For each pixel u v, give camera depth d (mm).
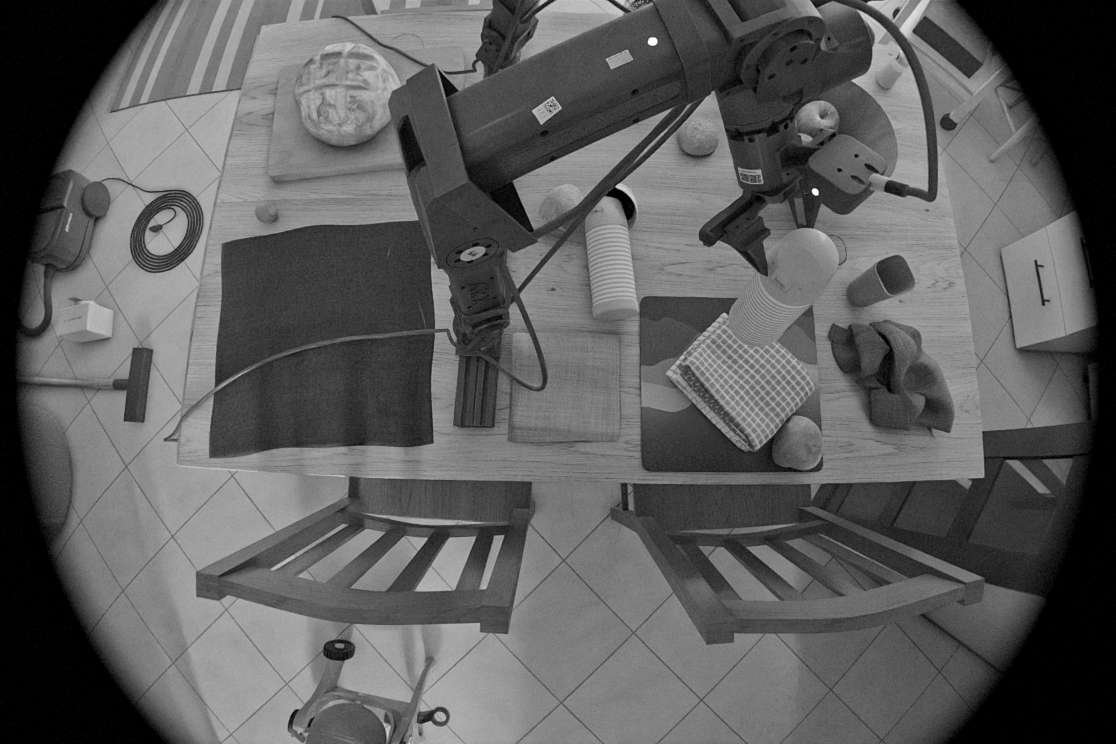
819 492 1446
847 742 1329
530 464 732
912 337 726
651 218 802
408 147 339
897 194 301
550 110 270
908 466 738
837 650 1381
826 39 296
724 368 693
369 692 1346
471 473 729
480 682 1358
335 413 740
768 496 1016
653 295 779
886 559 718
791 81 296
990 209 1645
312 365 752
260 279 775
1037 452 780
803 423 695
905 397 703
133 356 1463
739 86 300
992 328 1563
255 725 1315
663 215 803
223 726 1309
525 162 303
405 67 822
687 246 794
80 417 1464
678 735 1337
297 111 739
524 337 740
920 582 598
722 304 774
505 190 356
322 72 707
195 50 1714
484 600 551
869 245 801
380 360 755
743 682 1365
